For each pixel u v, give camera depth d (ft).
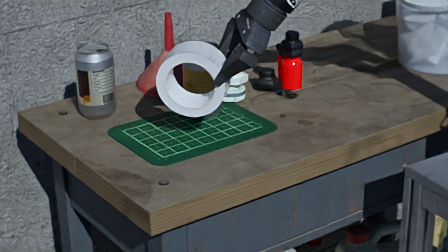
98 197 4.891
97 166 4.485
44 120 5.047
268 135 4.782
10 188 5.741
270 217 4.714
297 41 5.082
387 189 5.211
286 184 4.496
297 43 5.080
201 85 4.861
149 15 5.939
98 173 4.417
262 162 4.484
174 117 5.011
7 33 5.389
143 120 4.982
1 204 5.739
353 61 5.826
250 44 4.240
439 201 4.394
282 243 4.837
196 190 4.226
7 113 5.559
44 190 5.897
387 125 4.864
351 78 5.537
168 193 4.204
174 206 4.117
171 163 4.481
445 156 4.653
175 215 4.138
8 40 5.405
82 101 4.990
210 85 4.871
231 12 6.329
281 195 4.709
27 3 5.397
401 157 5.193
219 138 4.737
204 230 4.471
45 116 5.101
